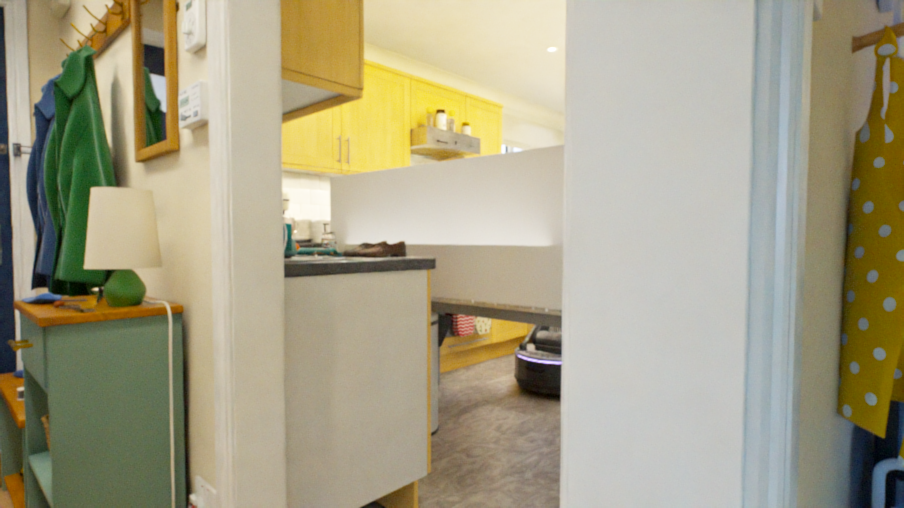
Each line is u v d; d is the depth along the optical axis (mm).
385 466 1597
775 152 296
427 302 1716
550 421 2663
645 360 342
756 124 298
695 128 315
